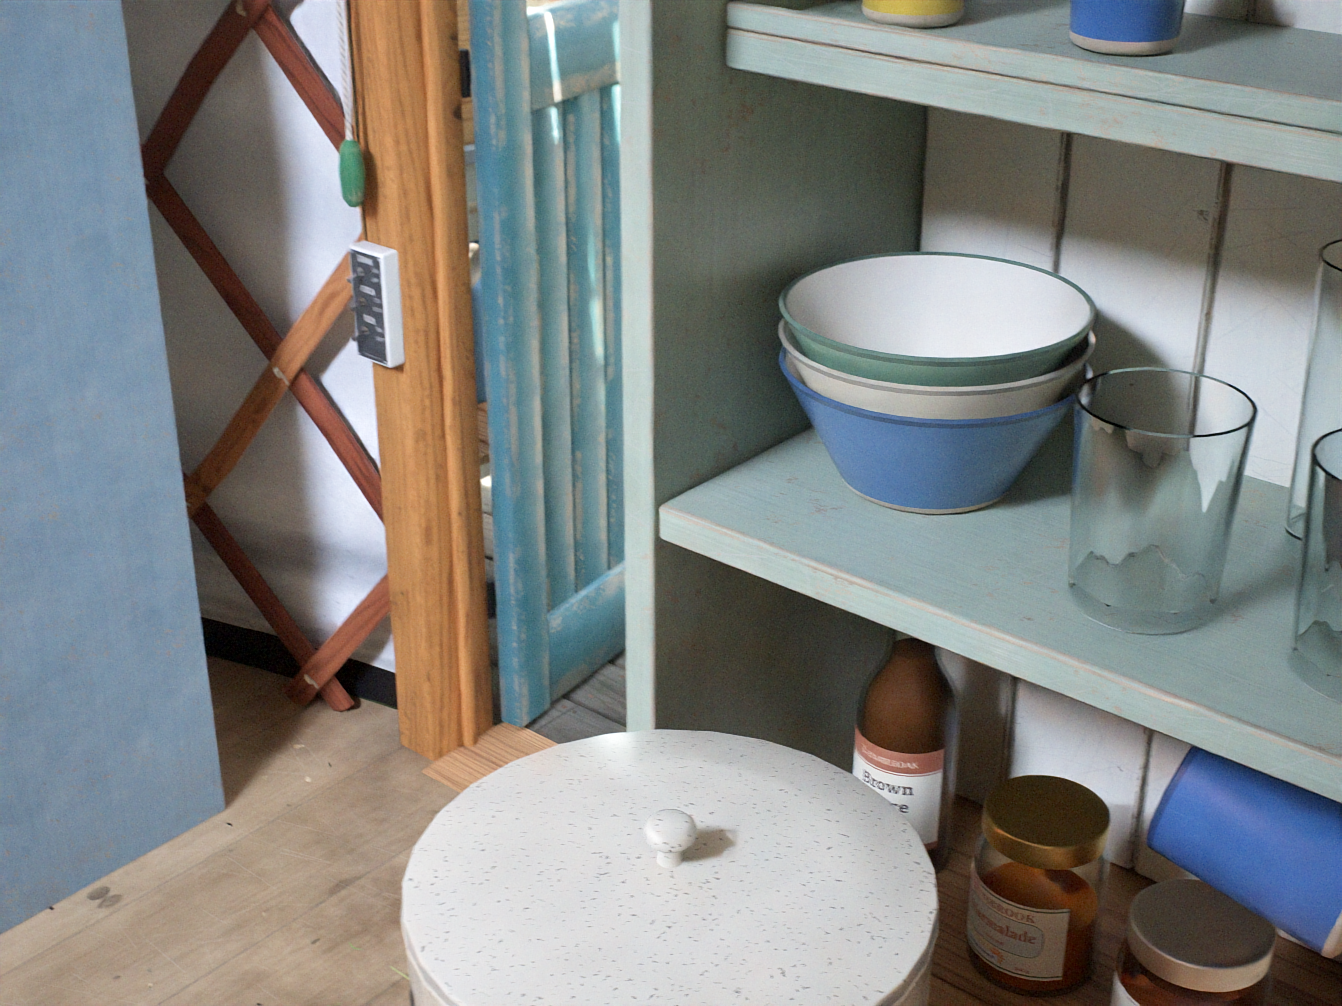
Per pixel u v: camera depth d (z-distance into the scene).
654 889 0.759
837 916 0.746
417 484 2.481
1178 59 0.773
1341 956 0.986
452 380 2.453
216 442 2.739
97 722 2.351
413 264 2.356
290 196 2.504
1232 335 0.904
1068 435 0.965
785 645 1.024
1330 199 0.849
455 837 0.798
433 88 2.277
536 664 2.728
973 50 0.748
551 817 0.806
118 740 2.386
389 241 2.343
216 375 2.684
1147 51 0.773
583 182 2.549
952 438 0.830
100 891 2.409
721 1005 0.701
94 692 2.333
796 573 0.846
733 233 0.877
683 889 0.759
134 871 2.447
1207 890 0.908
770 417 0.947
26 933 2.333
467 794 0.831
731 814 0.807
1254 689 0.740
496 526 2.607
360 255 2.344
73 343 2.161
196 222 2.542
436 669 2.619
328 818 2.554
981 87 0.751
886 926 0.745
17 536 2.178
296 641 2.779
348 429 2.571
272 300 2.583
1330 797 0.704
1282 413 0.901
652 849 0.783
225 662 2.928
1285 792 0.818
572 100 2.480
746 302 0.901
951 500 0.870
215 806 2.553
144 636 2.370
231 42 2.369
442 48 2.288
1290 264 0.872
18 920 2.344
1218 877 0.837
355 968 2.274
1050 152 0.935
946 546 0.852
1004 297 0.924
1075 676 0.762
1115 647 0.770
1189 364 0.924
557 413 2.634
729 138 0.853
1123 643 0.773
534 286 2.490
